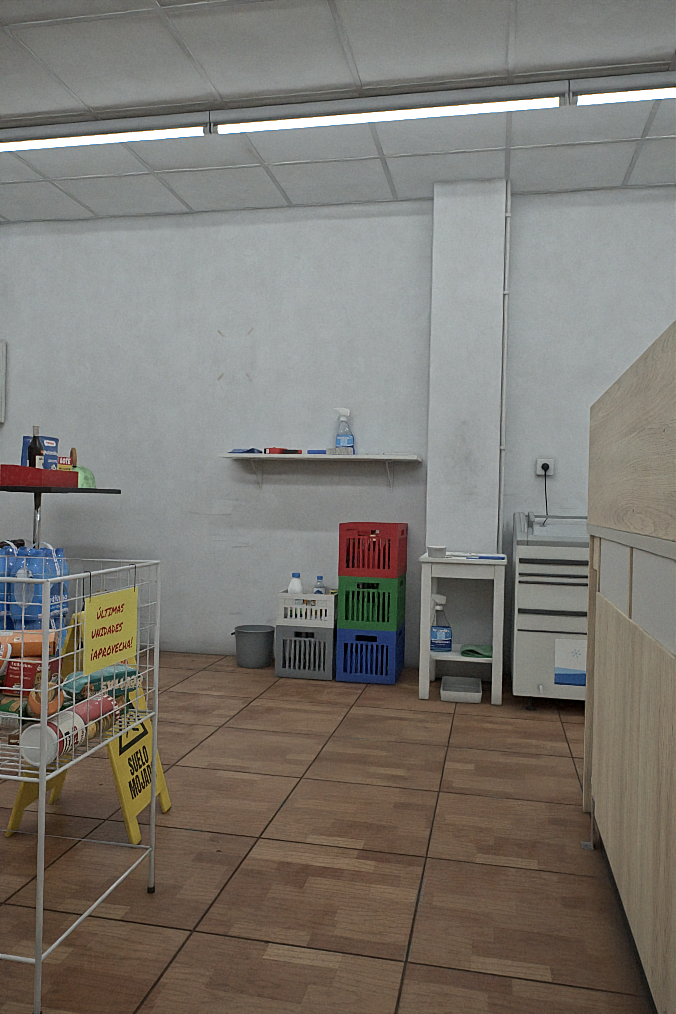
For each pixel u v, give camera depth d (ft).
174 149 11.866
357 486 13.782
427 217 13.544
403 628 13.331
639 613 4.860
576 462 13.017
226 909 5.442
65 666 6.554
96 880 5.808
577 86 9.620
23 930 5.120
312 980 4.659
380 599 12.257
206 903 5.515
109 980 4.614
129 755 6.658
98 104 10.555
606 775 5.905
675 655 3.880
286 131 11.201
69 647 6.514
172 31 8.837
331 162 12.190
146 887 5.721
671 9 8.266
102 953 4.884
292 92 10.124
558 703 11.340
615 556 5.870
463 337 12.728
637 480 4.932
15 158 12.320
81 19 8.651
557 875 6.058
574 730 9.998
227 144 11.654
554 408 13.093
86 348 14.874
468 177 12.627
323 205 13.926
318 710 10.663
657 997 4.001
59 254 14.998
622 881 5.106
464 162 12.076
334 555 13.863
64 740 4.477
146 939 5.050
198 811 7.131
